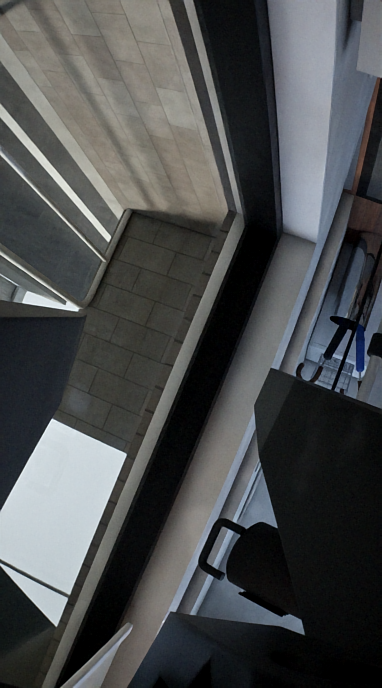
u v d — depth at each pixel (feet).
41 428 0.288
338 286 9.116
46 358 0.246
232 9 1.491
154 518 3.164
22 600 8.131
